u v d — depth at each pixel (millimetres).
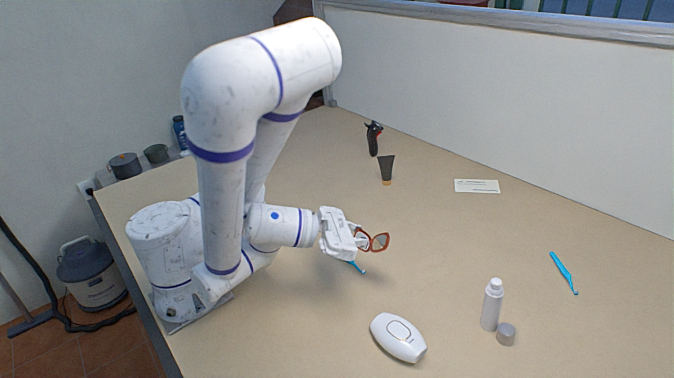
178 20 2277
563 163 1364
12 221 2179
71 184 2281
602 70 1156
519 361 920
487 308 951
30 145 2092
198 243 1042
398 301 1094
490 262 1184
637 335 948
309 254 1283
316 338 1020
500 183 1516
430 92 1706
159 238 961
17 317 2392
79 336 2232
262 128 749
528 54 1307
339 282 1171
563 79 1252
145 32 2202
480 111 1544
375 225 1375
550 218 1323
